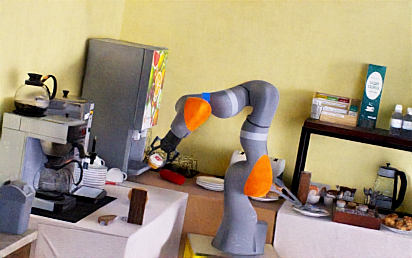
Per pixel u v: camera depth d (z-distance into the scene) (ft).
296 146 20.422
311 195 19.177
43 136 15.032
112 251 14.511
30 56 16.136
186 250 17.527
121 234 14.553
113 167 18.843
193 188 18.882
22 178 15.204
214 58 20.577
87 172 17.176
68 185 16.126
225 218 16.883
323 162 20.348
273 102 16.430
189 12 20.588
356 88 20.085
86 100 16.388
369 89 19.494
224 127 20.670
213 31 20.530
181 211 18.027
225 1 20.426
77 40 18.288
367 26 19.932
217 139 20.721
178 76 20.755
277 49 20.315
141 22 20.799
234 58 20.499
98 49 18.687
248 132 16.625
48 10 16.544
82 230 14.593
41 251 14.725
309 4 20.110
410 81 19.871
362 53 20.000
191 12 20.580
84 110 16.117
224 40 20.504
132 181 18.575
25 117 15.076
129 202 16.760
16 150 15.164
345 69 20.092
